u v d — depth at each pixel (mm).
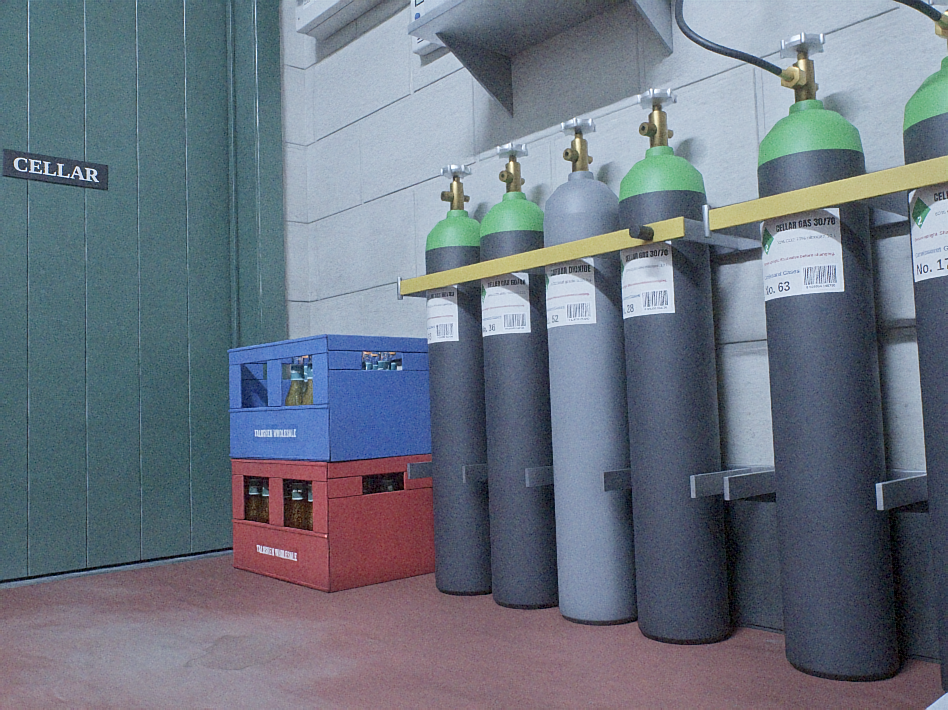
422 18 1613
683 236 1233
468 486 1648
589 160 1509
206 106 2350
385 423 1832
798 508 1111
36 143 2051
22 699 1118
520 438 1528
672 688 1072
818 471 1093
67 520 2035
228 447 2319
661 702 1023
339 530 1736
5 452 1958
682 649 1238
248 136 2314
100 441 2099
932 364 999
